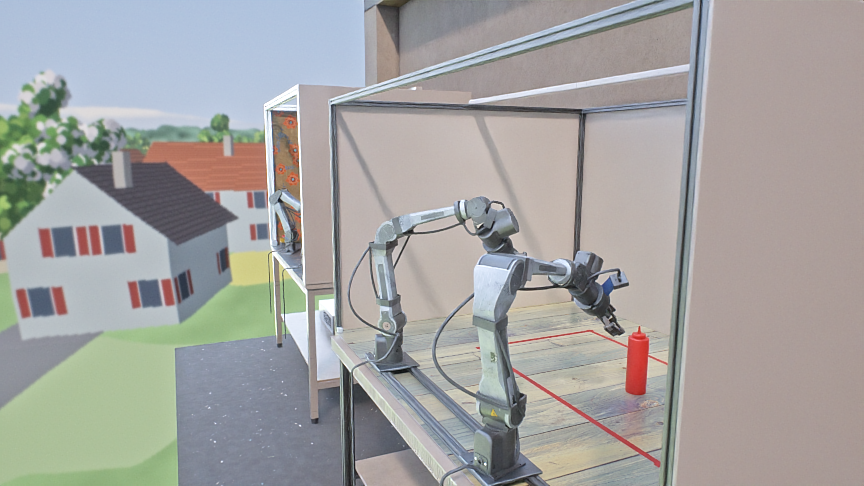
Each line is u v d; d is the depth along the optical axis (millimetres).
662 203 2102
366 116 2089
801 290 718
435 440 1345
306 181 2867
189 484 2535
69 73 11587
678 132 2015
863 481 846
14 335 11011
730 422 701
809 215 702
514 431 1170
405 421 1446
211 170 13967
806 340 738
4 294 10966
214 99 13750
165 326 13167
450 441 1300
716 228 640
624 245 2296
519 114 2348
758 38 622
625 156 2258
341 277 2143
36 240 11410
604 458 1269
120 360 12404
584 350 1955
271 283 14876
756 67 627
